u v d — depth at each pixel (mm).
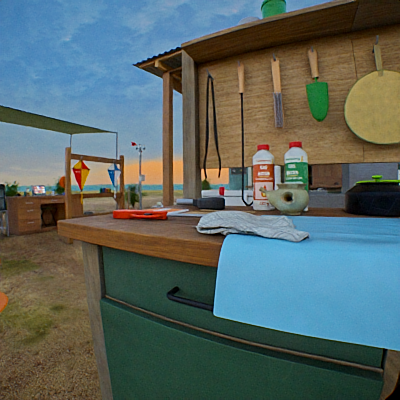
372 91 592
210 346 337
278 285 233
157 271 411
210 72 915
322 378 252
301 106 745
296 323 214
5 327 1151
